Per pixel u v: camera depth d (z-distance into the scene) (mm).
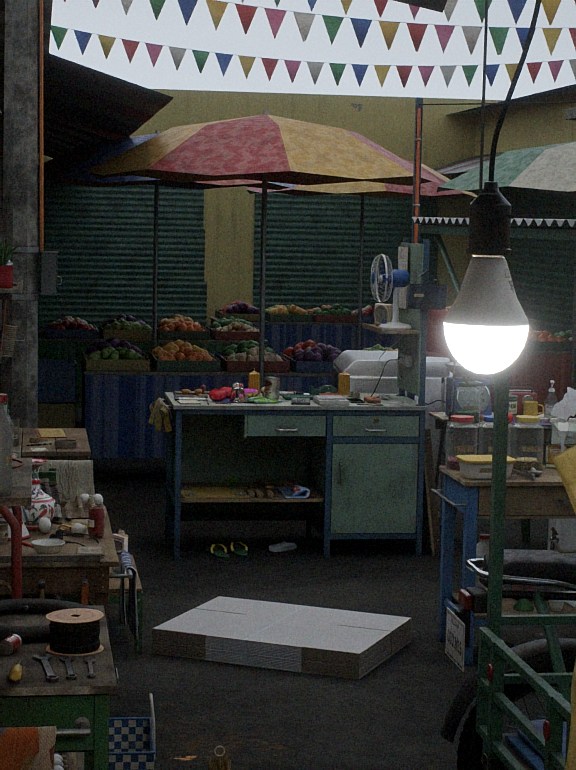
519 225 3783
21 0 8504
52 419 11197
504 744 4166
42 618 4011
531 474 6779
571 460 3258
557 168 12680
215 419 9295
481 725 4187
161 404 8897
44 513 6078
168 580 8215
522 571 4549
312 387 9238
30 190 8611
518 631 7336
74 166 12962
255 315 16685
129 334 13923
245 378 11144
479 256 1552
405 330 8822
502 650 3975
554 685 4686
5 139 8595
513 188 14431
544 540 9465
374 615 7129
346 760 5532
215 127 10426
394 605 7782
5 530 5795
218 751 5597
